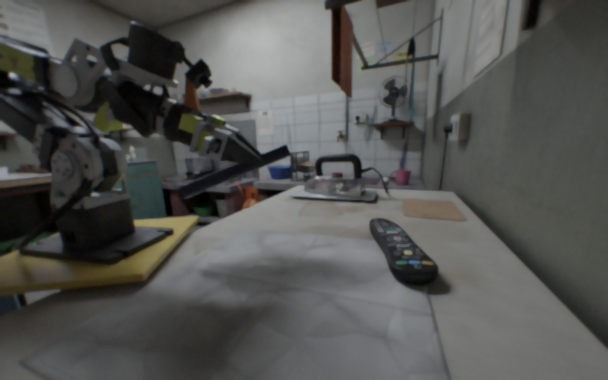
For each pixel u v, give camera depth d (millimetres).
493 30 556
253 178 3057
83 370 199
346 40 1058
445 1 1379
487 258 361
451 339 218
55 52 2302
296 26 2447
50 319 263
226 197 2622
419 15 2020
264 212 650
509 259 356
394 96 2042
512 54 458
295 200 776
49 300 297
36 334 242
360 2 2172
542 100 349
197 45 2982
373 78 2266
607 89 238
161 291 306
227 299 285
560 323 232
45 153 360
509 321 237
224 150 322
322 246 422
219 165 2727
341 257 379
